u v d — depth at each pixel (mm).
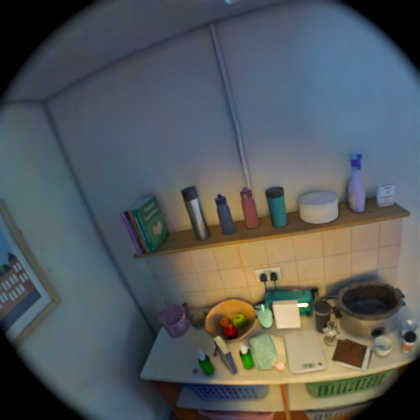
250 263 1254
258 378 934
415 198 966
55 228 1045
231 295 1375
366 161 944
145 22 678
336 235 1103
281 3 744
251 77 887
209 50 866
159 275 1402
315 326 1108
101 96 1009
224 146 1022
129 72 946
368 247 1101
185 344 1218
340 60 802
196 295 1422
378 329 896
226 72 893
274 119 941
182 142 1044
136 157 1111
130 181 1171
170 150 1069
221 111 962
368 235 1075
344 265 1166
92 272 1230
